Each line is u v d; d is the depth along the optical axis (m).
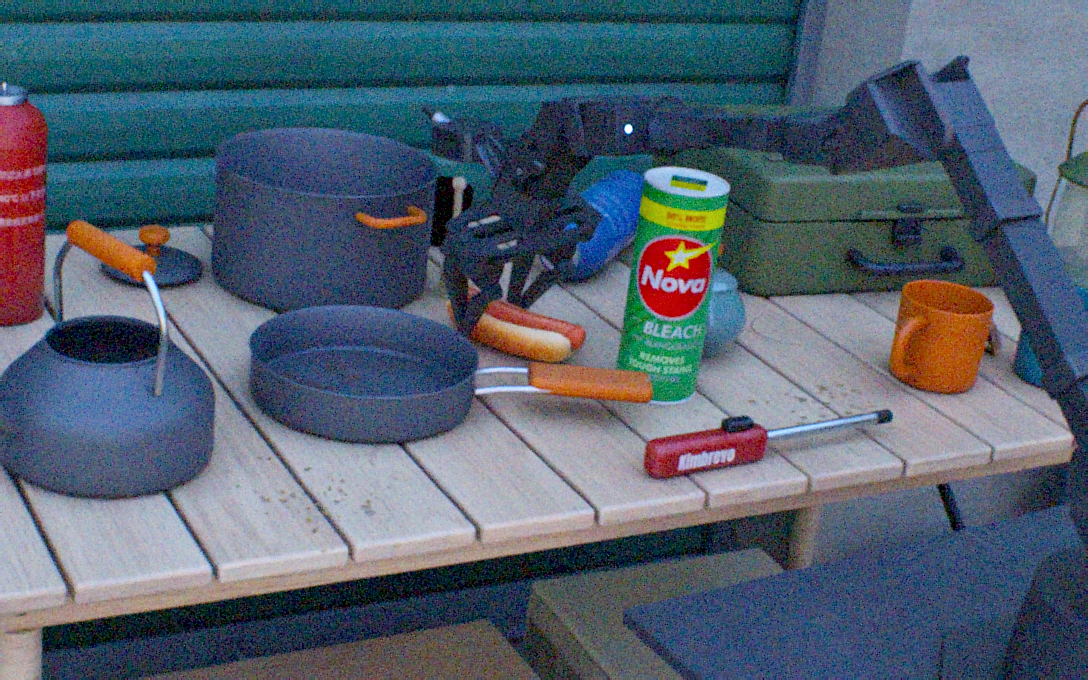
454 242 1.380
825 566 1.203
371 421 1.271
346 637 2.245
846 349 1.574
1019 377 1.557
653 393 1.405
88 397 1.145
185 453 1.179
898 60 2.072
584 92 2.100
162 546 1.114
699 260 1.367
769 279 1.658
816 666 1.083
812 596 1.163
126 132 1.850
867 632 1.128
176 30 1.839
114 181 1.867
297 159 1.622
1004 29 2.124
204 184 1.916
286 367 1.380
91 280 1.506
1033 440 1.433
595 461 1.302
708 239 1.364
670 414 1.395
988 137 1.083
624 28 2.092
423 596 2.284
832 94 2.189
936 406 1.476
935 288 1.542
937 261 1.689
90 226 1.180
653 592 1.942
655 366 1.397
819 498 1.390
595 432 1.348
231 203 1.484
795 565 2.150
